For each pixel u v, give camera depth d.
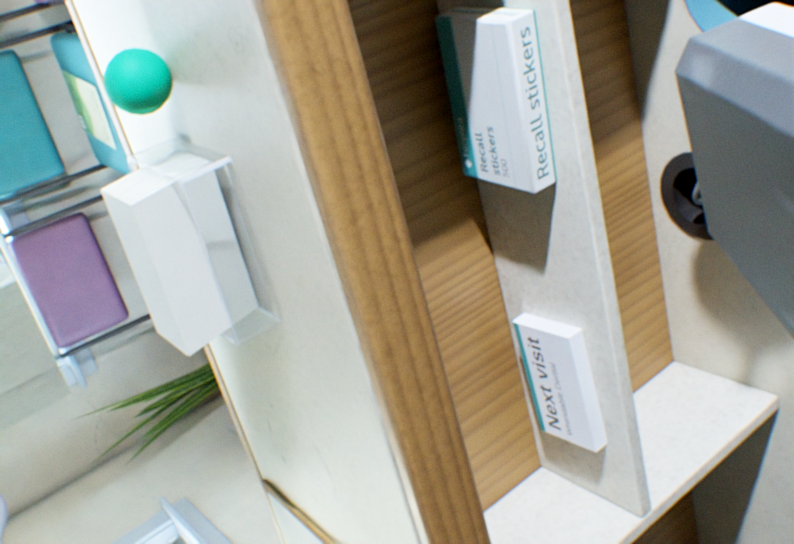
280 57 0.349
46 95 2.989
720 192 0.071
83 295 3.042
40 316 3.188
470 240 0.576
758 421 0.657
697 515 0.811
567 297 0.546
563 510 0.617
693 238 0.665
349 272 0.388
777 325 0.639
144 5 0.435
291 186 0.394
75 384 3.253
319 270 0.411
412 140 0.531
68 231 2.967
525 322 0.578
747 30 0.066
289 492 0.623
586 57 0.606
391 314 0.405
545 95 0.481
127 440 3.422
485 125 0.502
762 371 0.670
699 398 0.689
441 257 0.563
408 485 0.441
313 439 0.528
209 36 0.392
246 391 0.595
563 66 0.462
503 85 0.474
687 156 0.633
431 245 0.556
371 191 0.384
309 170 0.372
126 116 0.534
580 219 0.505
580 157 0.483
